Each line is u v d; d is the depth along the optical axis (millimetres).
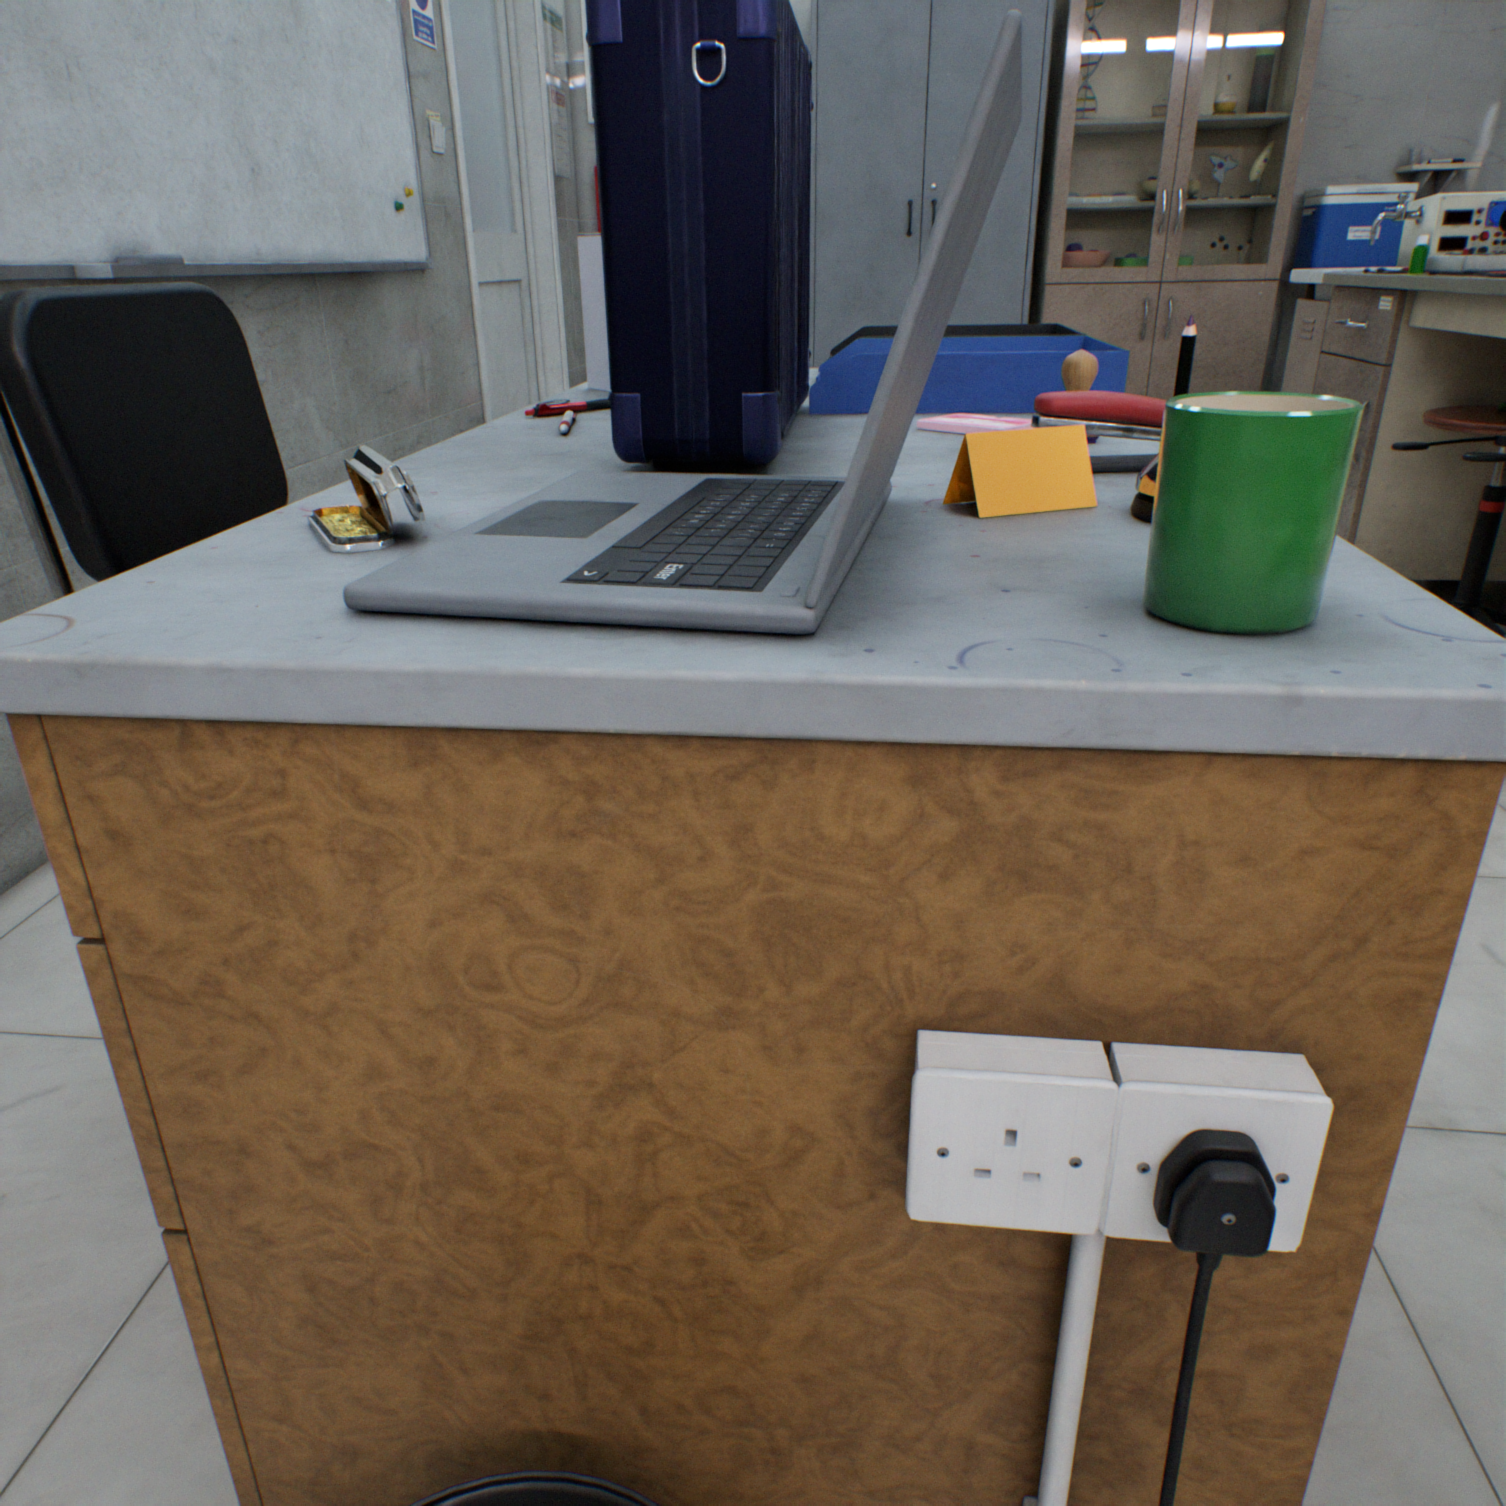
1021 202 4424
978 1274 598
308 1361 691
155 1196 651
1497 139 4517
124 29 2011
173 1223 658
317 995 575
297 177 2603
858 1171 579
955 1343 620
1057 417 866
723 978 541
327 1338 680
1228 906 494
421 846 531
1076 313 4559
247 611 561
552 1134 594
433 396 3465
